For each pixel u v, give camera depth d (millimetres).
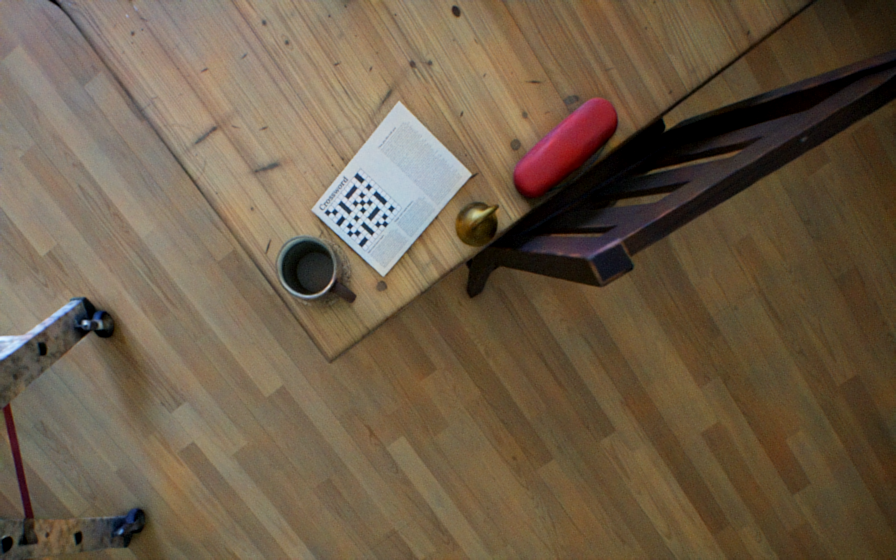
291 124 764
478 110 758
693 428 1623
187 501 1686
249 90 755
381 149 763
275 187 781
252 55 746
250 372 1600
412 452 1647
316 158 773
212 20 738
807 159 1466
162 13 737
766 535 1691
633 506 1676
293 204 786
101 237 1525
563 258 634
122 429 1640
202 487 1676
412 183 773
